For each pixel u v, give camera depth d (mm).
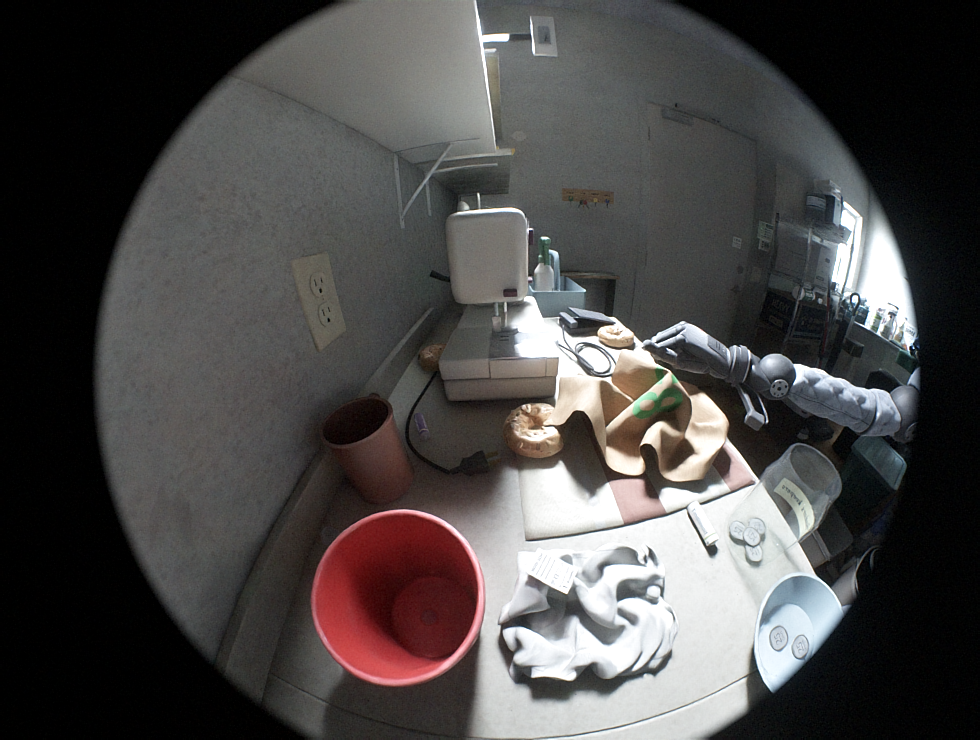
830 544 498
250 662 66
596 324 640
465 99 242
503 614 149
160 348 80
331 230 275
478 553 210
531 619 150
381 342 445
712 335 1635
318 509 222
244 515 139
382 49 108
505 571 194
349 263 329
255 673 63
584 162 1111
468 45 126
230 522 122
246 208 137
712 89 707
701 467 241
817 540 496
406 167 492
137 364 62
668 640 112
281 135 143
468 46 128
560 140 1049
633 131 980
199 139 60
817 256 864
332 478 257
